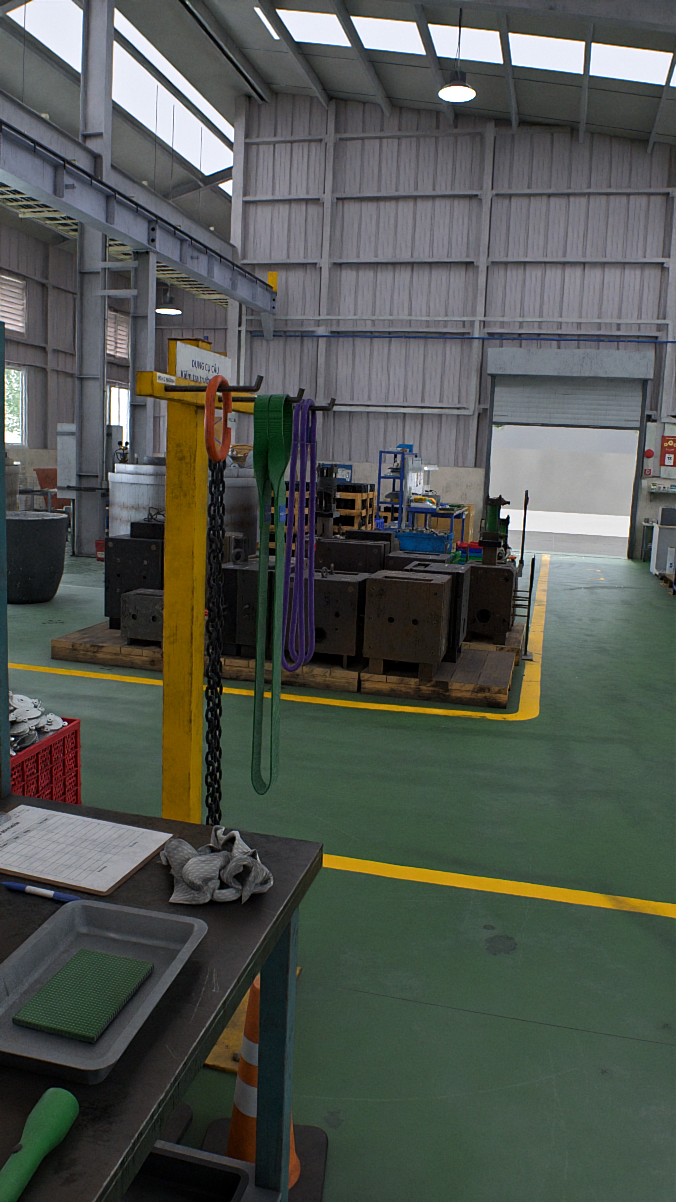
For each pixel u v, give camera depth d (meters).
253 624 5.753
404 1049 2.197
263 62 14.410
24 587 8.106
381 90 14.388
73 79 13.693
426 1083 2.074
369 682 5.575
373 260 15.546
